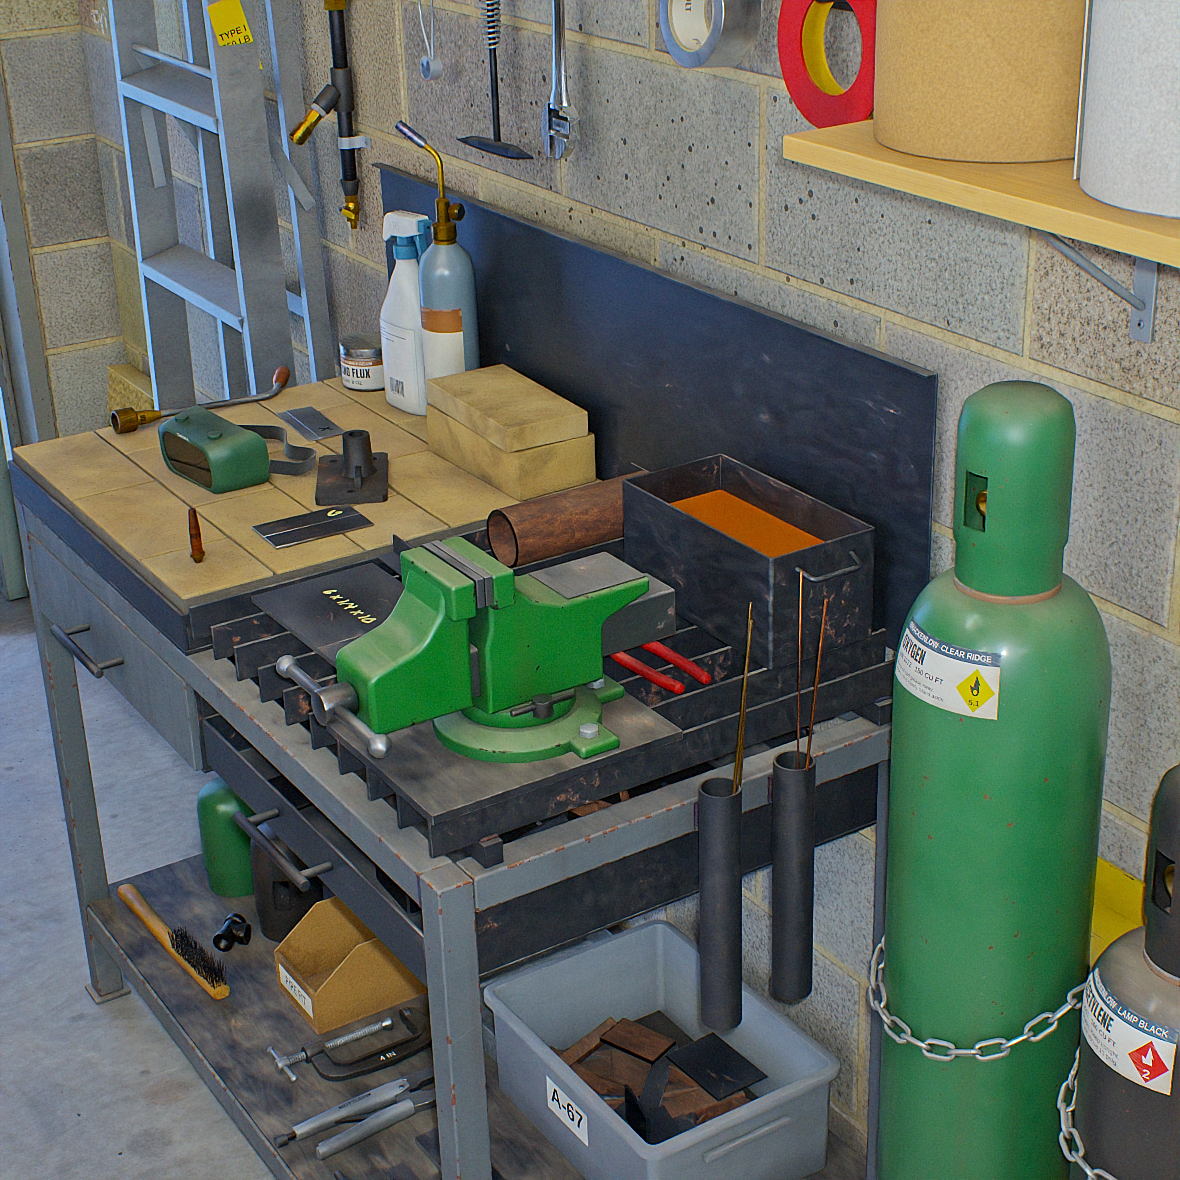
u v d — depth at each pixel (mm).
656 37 2265
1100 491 1852
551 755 1900
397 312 2766
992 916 1792
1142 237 1333
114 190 3925
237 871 2994
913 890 1830
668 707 2019
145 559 2382
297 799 2261
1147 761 1887
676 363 2365
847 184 2048
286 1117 2554
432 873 1874
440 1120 1984
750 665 2147
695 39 2117
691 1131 2278
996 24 1472
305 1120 2548
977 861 1773
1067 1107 1769
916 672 1751
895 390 2037
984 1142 1895
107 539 2470
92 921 2999
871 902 2333
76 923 3275
